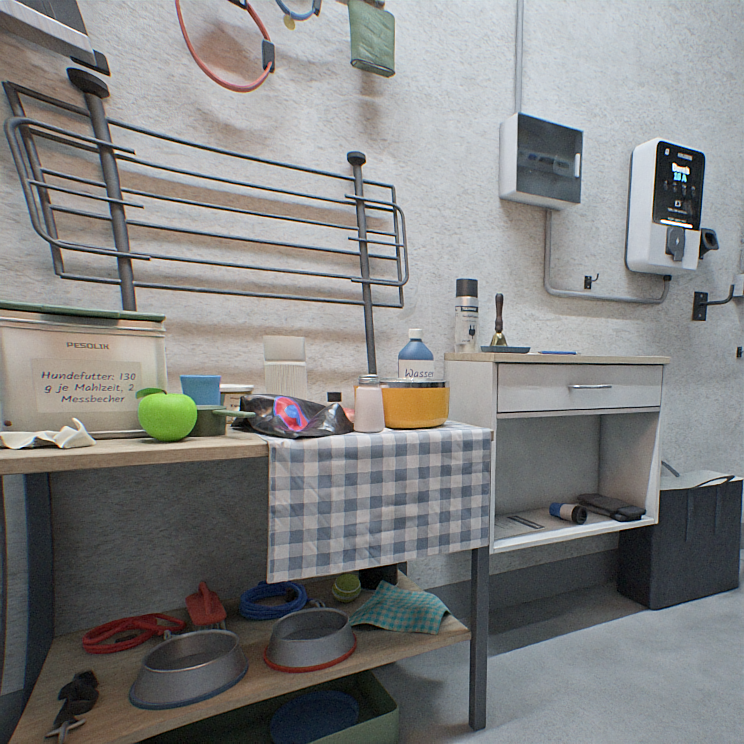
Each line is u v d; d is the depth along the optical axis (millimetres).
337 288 1475
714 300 2238
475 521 1183
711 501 1967
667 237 1903
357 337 1516
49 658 1171
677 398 2199
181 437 949
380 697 1284
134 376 961
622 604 1932
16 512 1213
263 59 1300
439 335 1639
